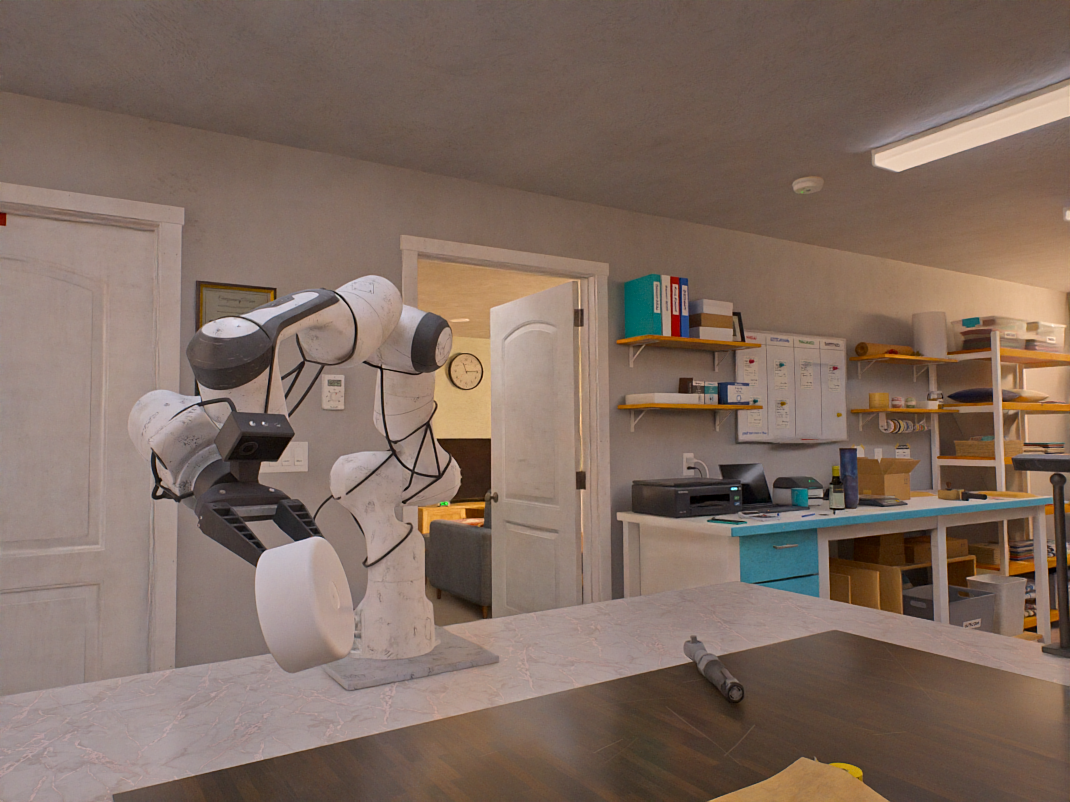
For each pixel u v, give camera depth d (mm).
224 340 882
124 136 2646
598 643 1569
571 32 2132
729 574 3082
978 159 3154
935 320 4822
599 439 3634
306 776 958
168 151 2717
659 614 1819
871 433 4754
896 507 3812
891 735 1074
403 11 2021
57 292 2589
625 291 3752
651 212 3850
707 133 2851
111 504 2641
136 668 2659
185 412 821
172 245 2695
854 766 937
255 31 2115
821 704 1198
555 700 1224
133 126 2662
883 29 2134
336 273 3015
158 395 935
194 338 900
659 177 3330
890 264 4939
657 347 3871
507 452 4338
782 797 890
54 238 2591
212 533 764
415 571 1463
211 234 2779
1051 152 3086
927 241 4487
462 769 974
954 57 2298
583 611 1856
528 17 2054
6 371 2505
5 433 2495
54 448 2564
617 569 3673
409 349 1267
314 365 2953
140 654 2667
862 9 2033
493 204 3406
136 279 2714
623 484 3716
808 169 3249
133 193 2652
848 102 2599
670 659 1453
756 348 4229
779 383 4312
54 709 1217
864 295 4782
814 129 2825
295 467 2892
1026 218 4029
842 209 3831
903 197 3648
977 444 4884
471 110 2633
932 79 2438
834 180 3393
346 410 3011
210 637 2715
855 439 4669
